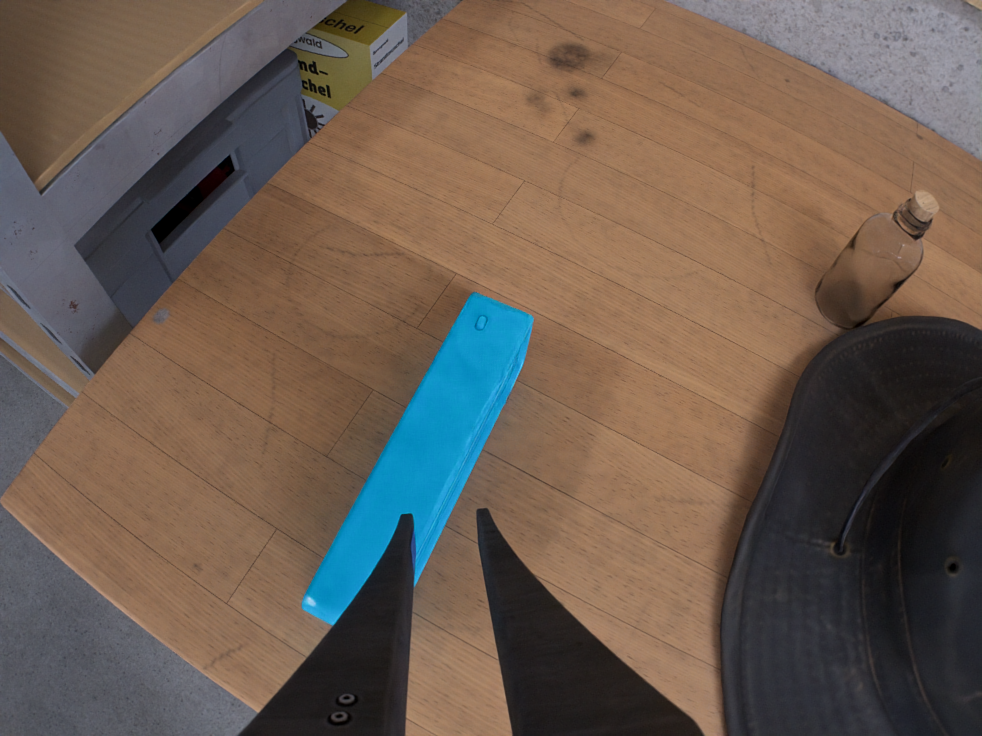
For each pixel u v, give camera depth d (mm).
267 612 281
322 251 373
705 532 312
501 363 285
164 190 472
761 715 266
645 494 319
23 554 1056
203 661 267
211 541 293
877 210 426
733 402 346
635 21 505
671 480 323
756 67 490
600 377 347
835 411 341
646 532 310
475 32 480
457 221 390
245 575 287
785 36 505
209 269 363
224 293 356
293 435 321
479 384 280
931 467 277
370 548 245
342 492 309
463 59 463
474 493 314
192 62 316
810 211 418
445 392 277
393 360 344
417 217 389
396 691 104
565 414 336
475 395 278
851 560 293
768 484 304
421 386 278
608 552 305
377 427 326
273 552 294
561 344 355
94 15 324
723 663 276
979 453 239
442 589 292
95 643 1001
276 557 293
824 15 470
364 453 319
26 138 275
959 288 400
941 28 419
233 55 341
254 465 312
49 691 949
